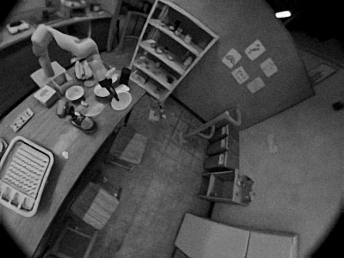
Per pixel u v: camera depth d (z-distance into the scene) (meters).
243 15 0.875
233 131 2.126
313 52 1.084
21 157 0.289
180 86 2.175
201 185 1.893
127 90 0.826
